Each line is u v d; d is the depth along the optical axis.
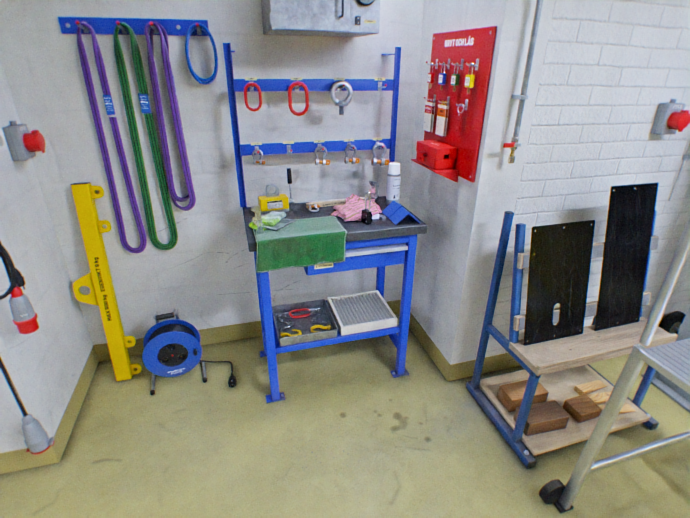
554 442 1.676
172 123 1.793
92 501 1.478
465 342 2.000
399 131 2.111
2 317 1.364
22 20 1.493
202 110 1.805
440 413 1.891
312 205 1.912
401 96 2.035
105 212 1.871
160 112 1.709
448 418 1.864
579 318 1.678
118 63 1.610
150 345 1.894
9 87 1.568
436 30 1.799
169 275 2.090
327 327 1.962
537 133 1.601
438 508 1.480
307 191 2.109
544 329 1.636
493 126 1.532
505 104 1.507
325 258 1.657
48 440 1.478
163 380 2.059
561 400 1.890
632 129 1.729
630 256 1.680
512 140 1.529
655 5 1.506
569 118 1.614
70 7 1.518
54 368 1.684
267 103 1.870
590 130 1.668
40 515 1.424
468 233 1.741
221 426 1.805
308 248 1.615
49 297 1.716
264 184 2.029
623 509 1.476
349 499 1.508
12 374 1.409
